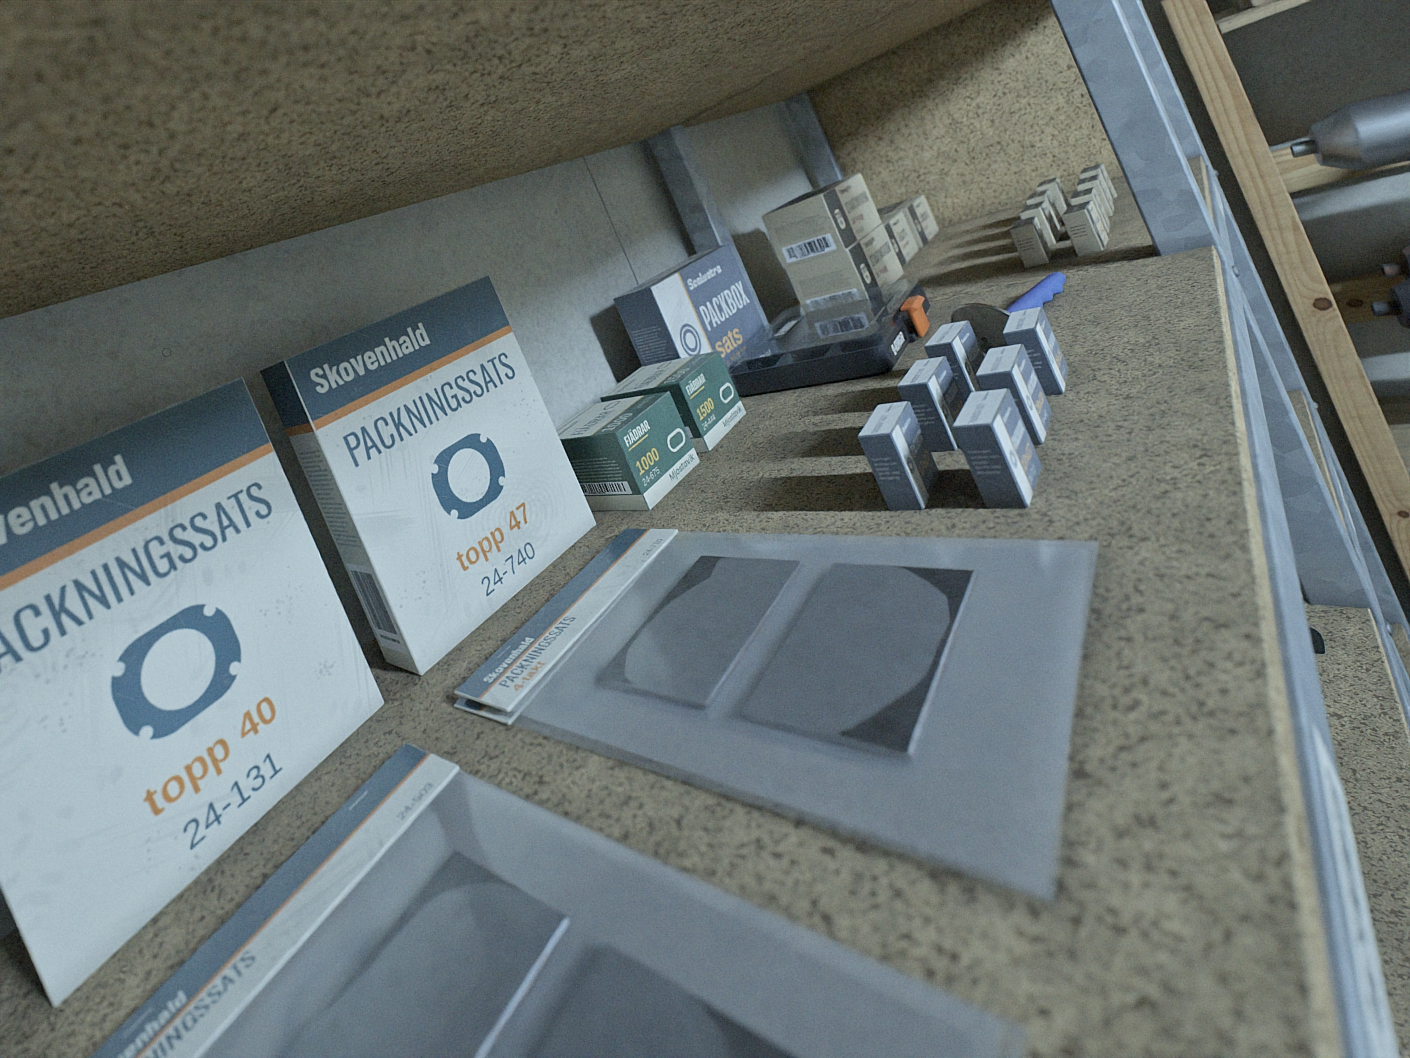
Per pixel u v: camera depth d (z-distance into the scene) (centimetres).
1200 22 92.5
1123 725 22.3
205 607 37.0
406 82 30.0
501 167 64.9
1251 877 17.3
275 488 41.1
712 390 63.1
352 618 52.9
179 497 37.6
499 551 48.9
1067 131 101.3
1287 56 115.5
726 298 79.8
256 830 35.1
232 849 34.4
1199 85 94.3
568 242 80.6
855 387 60.8
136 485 36.4
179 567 36.7
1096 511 32.7
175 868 33.0
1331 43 112.0
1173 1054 15.0
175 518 37.2
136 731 33.5
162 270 47.5
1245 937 16.3
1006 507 35.7
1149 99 59.2
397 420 46.7
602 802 27.9
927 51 110.2
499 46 30.4
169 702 34.7
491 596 47.6
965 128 109.8
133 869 32.0
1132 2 91.7
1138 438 36.9
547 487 52.9
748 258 106.3
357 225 62.8
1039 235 73.6
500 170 66.5
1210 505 30.1
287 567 40.3
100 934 30.6
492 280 71.5
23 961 32.7
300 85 25.4
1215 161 125.0
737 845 23.7
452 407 49.6
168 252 42.9
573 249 80.9
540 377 72.0
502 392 52.7
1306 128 116.5
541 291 75.6
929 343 49.8
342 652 41.0
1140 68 59.0
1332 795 20.7
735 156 112.6
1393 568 125.0
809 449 52.3
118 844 31.9
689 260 82.2
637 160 94.3
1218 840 18.3
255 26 19.8
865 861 21.5
